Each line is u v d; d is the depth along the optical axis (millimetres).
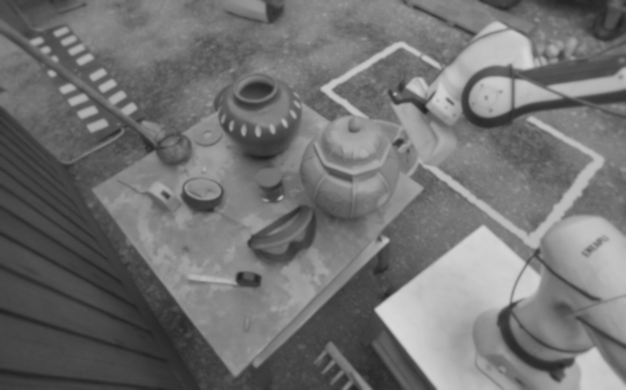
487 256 853
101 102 1113
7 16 1996
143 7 2291
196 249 759
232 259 745
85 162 1570
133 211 816
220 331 664
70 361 525
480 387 699
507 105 520
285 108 772
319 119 972
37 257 680
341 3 2279
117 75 1911
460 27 2109
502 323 651
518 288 808
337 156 619
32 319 512
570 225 485
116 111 1168
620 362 418
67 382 489
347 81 1849
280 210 811
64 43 2062
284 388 1064
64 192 1227
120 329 808
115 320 825
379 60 1944
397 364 959
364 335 1019
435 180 1485
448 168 1518
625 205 1401
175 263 742
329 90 1801
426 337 752
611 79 447
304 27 2132
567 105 482
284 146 828
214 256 750
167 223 797
